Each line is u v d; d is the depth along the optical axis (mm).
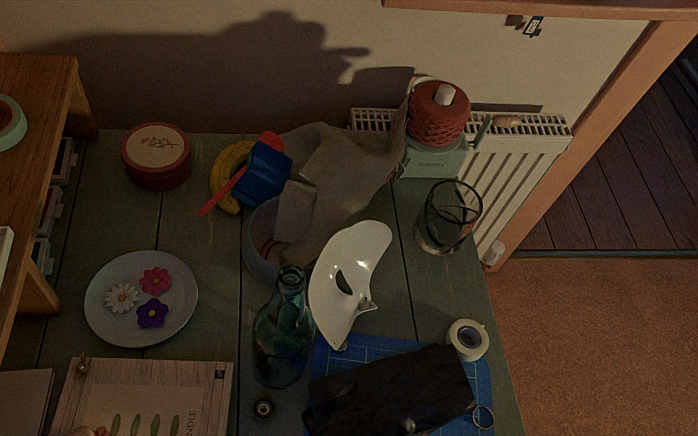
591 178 2052
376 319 763
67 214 791
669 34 992
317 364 714
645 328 1725
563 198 1979
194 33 919
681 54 2549
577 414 1542
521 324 1674
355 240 740
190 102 1049
